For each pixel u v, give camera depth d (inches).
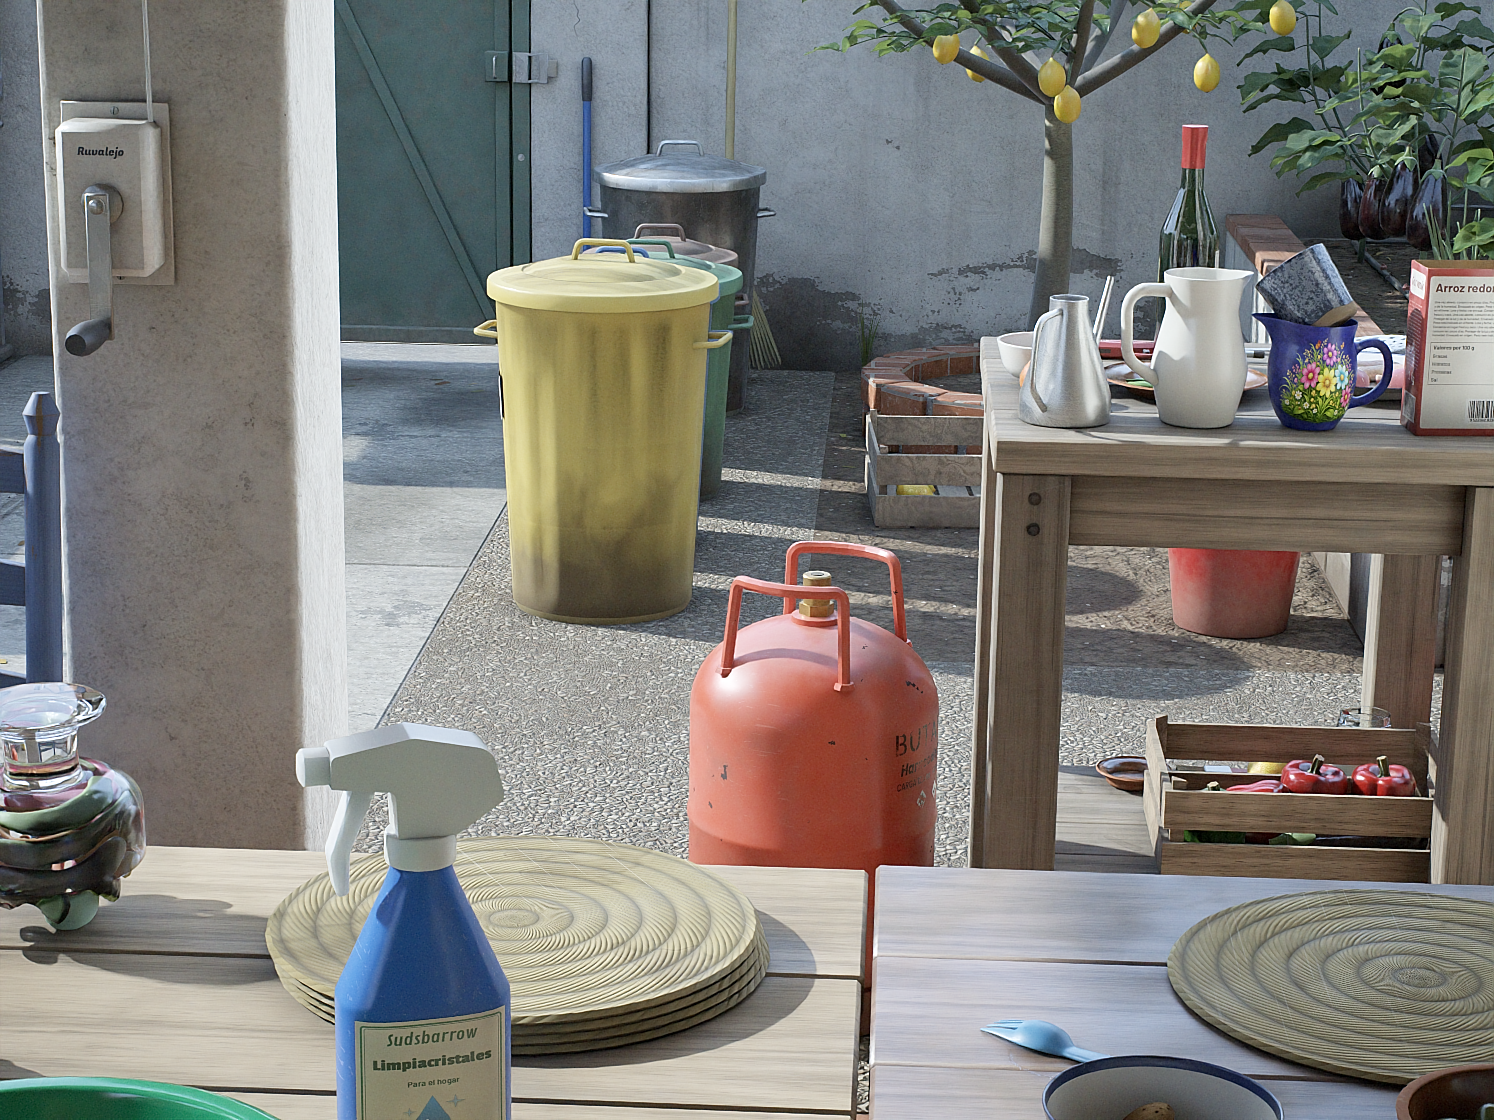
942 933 70.97
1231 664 197.34
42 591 109.31
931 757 135.21
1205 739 143.38
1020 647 128.04
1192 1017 66.22
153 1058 63.28
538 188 293.43
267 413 111.25
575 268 201.47
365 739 54.83
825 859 132.61
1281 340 127.11
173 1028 64.84
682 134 293.25
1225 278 128.82
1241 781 143.82
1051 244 262.45
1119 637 203.43
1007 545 126.90
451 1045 55.67
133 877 73.89
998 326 296.27
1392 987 67.48
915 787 134.13
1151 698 189.50
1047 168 261.59
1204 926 71.02
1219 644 202.06
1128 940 70.70
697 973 65.91
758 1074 62.92
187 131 108.64
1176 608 205.98
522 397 202.01
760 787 132.32
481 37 292.53
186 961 68.59
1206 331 126.43
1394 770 140.69
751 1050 64.13
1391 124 262.08
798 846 132.48
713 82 291.70
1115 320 295.43
